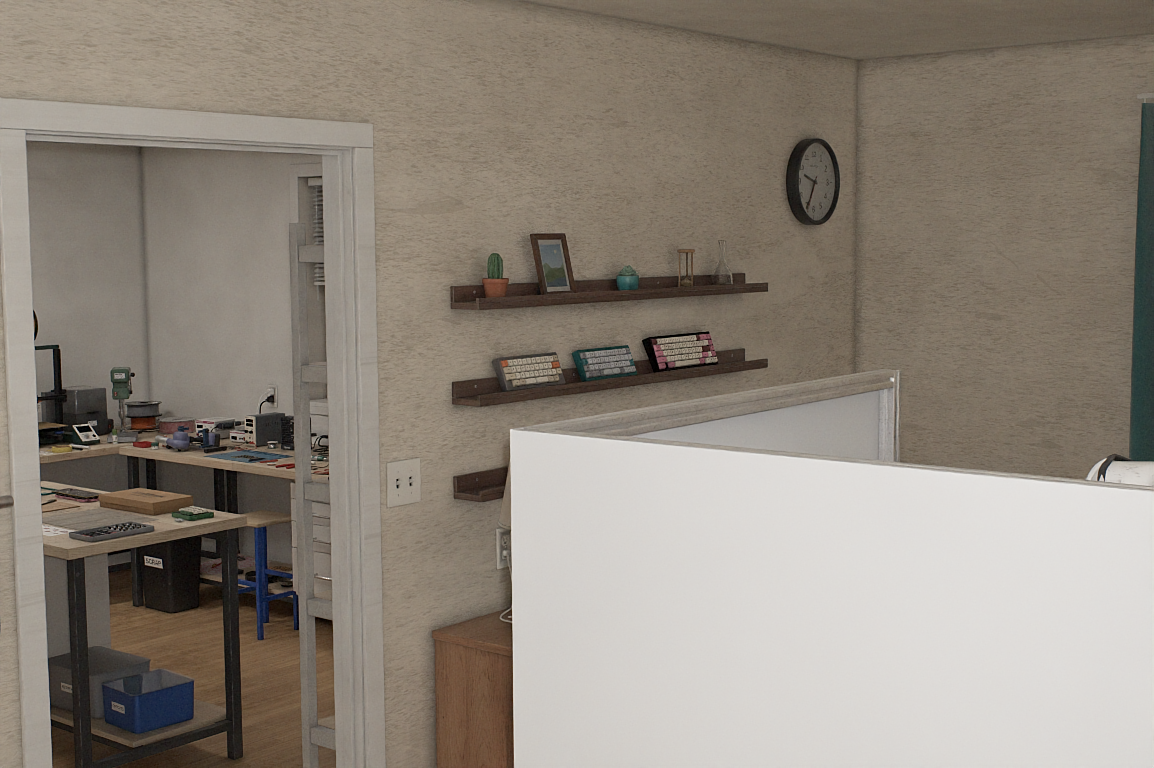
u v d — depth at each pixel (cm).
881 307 555.9
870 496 164.1
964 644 158.7
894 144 547.4
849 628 167.0
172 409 833.2
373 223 370.0
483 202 402.2
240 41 337.5
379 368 376.1
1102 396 506.9
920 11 433.2
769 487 172.0
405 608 387.9
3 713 301.6
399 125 376.8
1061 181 509.8
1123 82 494.3
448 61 389.0
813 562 169.2
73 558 473.9
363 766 379.5
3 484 298.8
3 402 297.8
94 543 480.4
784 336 524.7
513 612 197.8
